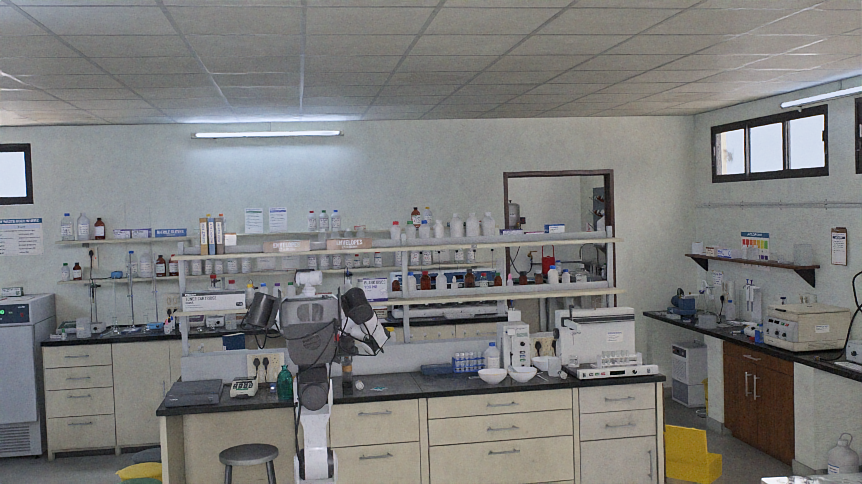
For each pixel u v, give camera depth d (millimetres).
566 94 5830
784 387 5464
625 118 7504
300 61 4177
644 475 4496
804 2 3242
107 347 6219
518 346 4633
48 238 6769
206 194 6952
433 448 4297
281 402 4136
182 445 4590
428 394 4252
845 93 5394
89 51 3750
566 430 4406
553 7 3190
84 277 6823
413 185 7223
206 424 4660
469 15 3283
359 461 4239
